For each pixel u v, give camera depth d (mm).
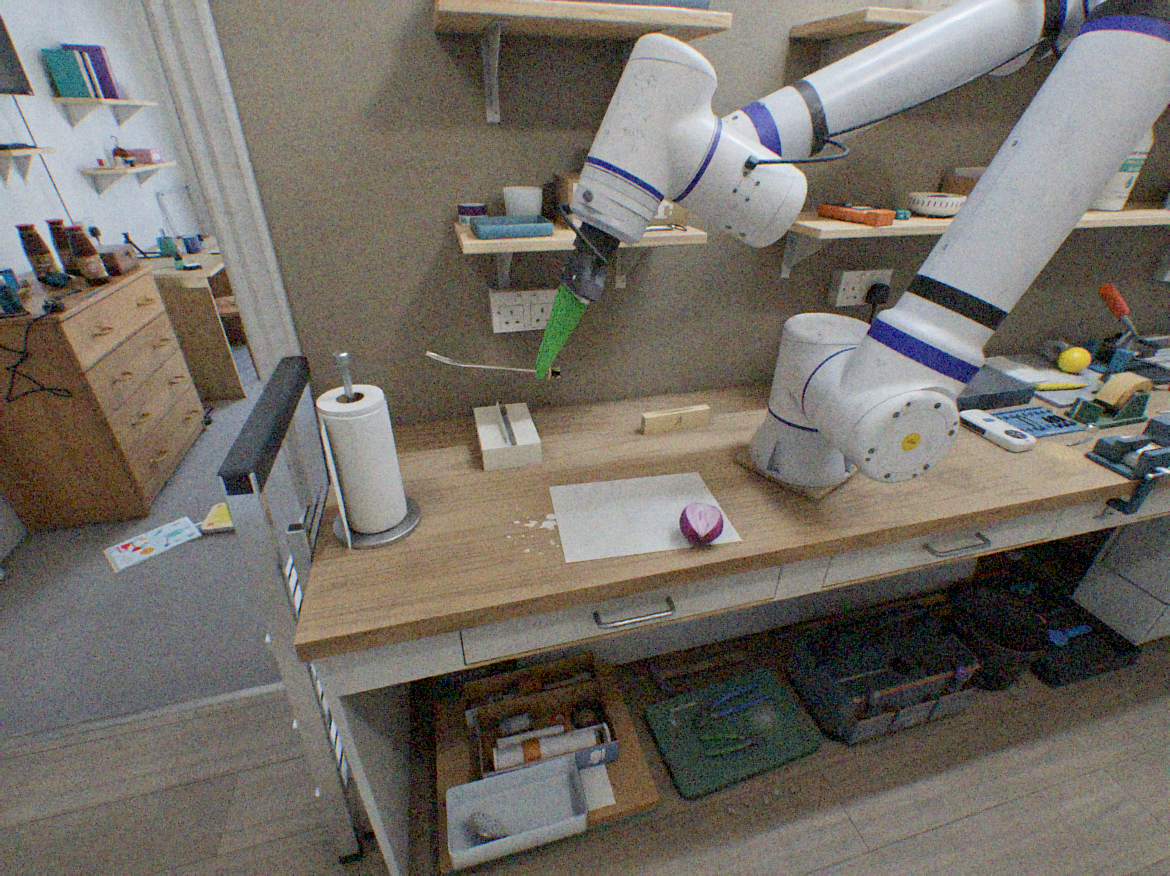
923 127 1244
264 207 982
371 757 1003
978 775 1419
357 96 941
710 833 1295
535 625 874
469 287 1146
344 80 926
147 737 1477
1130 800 1371
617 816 1285
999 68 766
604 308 1249
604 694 1442
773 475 1055
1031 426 1267
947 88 754
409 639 775
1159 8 599
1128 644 1725
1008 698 1611
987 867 1243
